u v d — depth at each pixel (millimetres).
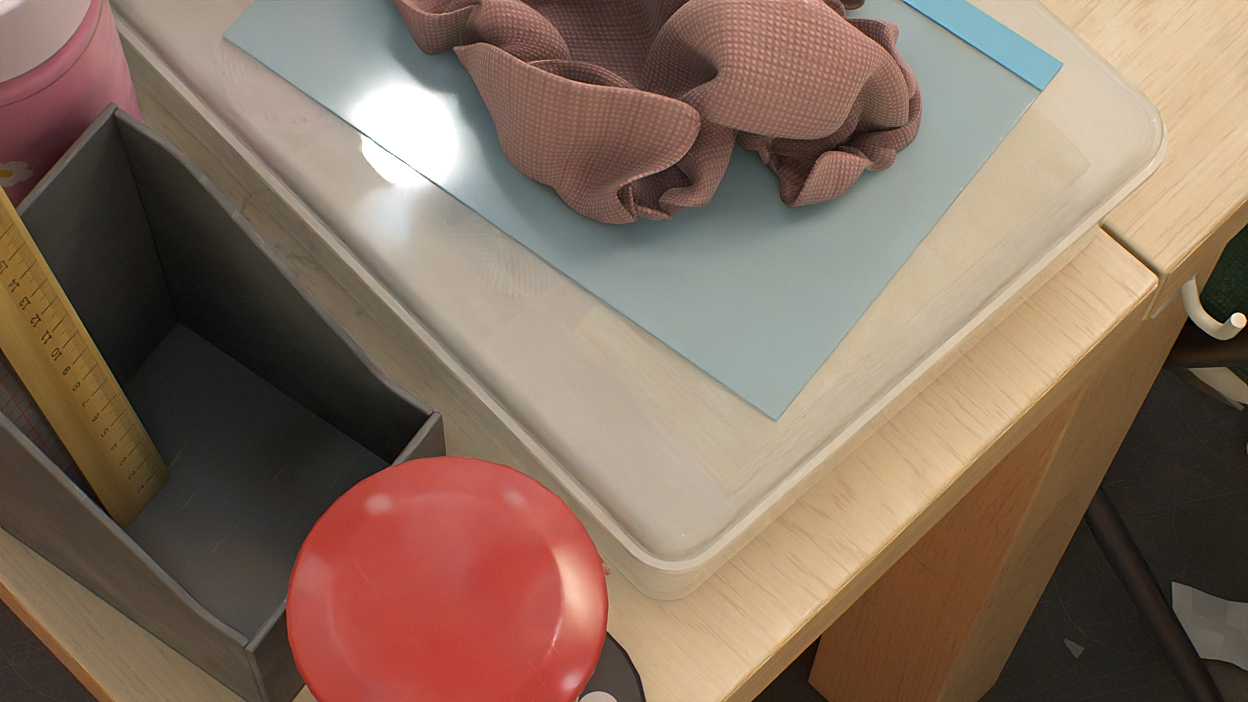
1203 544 1664
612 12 856
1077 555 1660
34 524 830
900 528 882
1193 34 953
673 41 801
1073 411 1078
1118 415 1180
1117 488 1677
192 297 865
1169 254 920
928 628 1388
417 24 837
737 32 775
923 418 895
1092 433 1159
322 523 734
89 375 807
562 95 789
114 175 789
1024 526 1209
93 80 770
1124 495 1676
